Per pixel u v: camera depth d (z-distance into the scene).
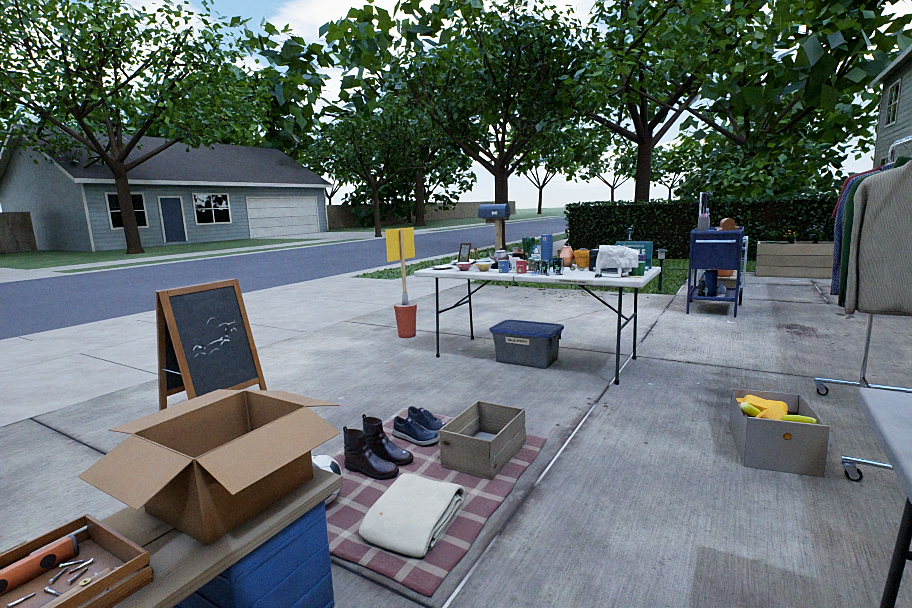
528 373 3.626
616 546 1.775
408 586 1.613
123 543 1.139
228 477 1.157
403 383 3.520
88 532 1.245
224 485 1.134
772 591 1.546
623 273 3.428
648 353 3.987
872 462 2.072
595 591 1.574
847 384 2.952
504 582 1.626
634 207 10.364
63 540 1.170
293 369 3.933
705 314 5.239
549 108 11.063
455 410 3.017
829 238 8.745
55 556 1.148
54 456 2.626
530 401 3.110
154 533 1.279
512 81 11.486
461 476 2.265
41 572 1.127
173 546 1.225
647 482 2.169
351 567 1.723
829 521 1.865
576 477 2.230
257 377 3.174
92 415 3.161
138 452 1.250
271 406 1.564
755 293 6.257
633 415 2.850
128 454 1.253
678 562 1.685
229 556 1.191
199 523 1.219
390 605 1.550
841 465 2.244
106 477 1.194
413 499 1.955
